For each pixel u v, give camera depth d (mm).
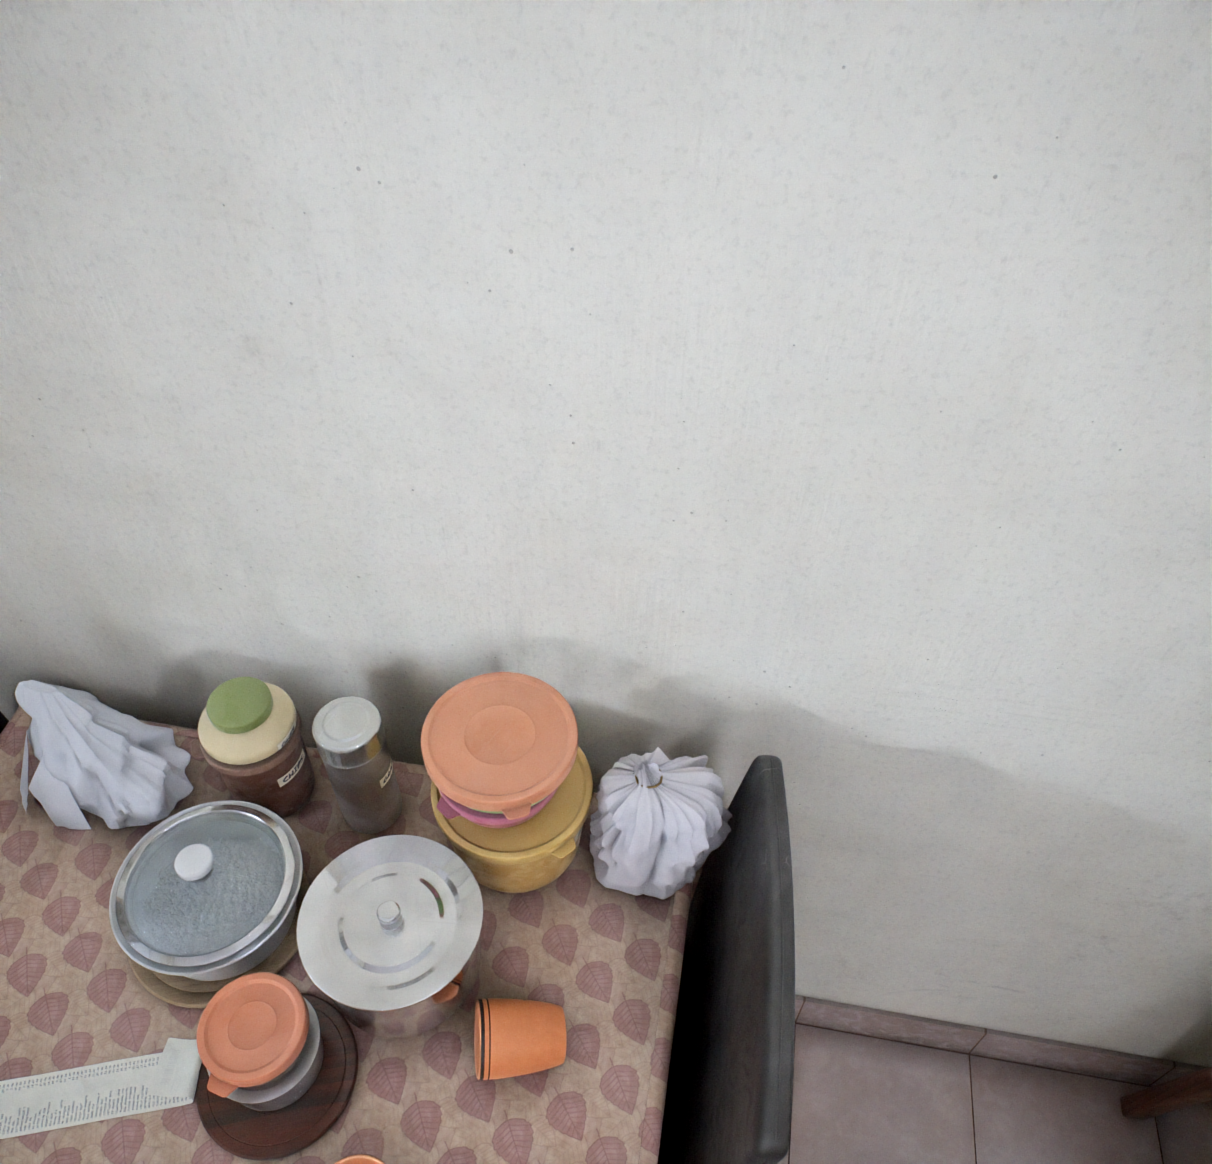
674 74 653
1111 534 867
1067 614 945
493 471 940
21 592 1228
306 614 1157
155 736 1198
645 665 1116
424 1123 979
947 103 637
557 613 1076
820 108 653
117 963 1082
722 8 620
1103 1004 1538
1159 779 1105
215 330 875
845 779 1212
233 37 686
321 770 1244
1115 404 773
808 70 637
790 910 940
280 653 1226
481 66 671
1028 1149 1647
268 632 1197
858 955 1561
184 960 989
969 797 1194
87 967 1079
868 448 845
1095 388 766
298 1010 938
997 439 815
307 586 1118
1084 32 595
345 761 1065
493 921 1116
